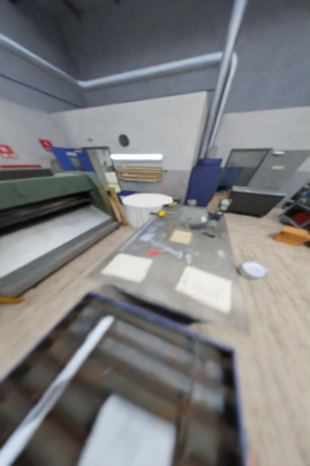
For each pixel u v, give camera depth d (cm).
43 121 279.5
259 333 105.7
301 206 276.7
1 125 229.0
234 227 277.8
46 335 54.7
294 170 299.4
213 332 105.9
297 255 195.9
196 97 194.3
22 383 45.5
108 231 229.6
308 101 356.0
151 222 136.5
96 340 51.7
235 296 62.2
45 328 107.0
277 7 274.9
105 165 718.5
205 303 59.0
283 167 304.6
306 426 68.6
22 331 104.9
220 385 45.7
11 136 243.9
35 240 160.6
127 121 248.6
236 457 34.5
